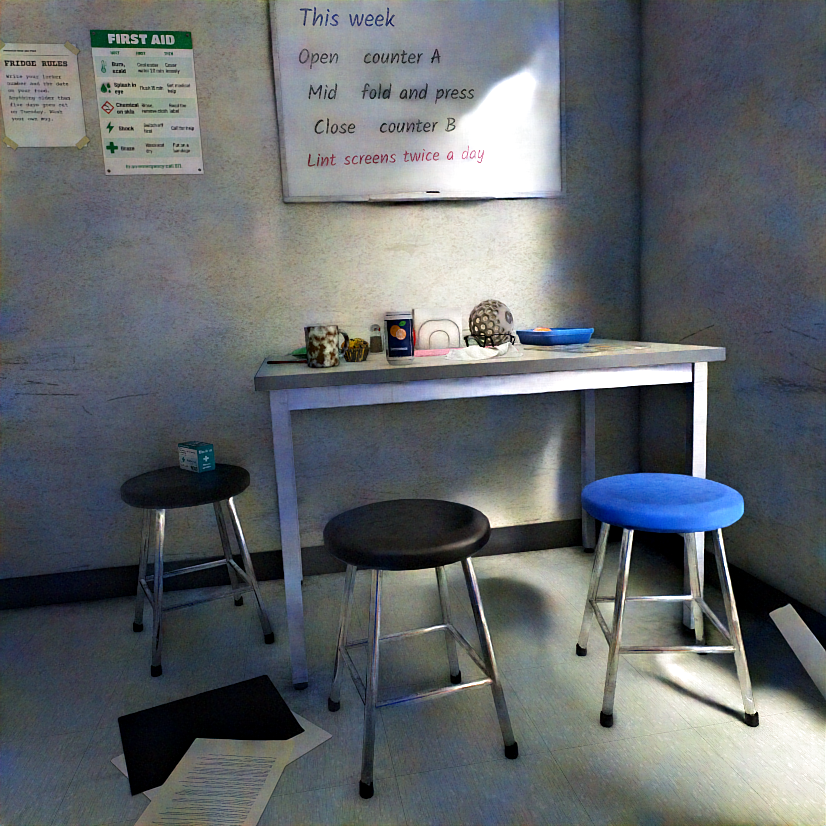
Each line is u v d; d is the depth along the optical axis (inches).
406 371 58.94
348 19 80.90
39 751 55.36
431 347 82.40
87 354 81.47
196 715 59.18
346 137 82.74
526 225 88.66
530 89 85.83
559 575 86.14
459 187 85.98
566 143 88.07
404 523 51.30
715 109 74.00
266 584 87.79
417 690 61.60
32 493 82.58
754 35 67.24
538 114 86.44
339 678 58.29
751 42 67.73
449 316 82.17
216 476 69.81
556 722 55.90
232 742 55.10
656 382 64.80
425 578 87.25
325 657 68.34
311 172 82.60
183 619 78.64
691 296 80.94
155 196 80.34
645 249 90.45
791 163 63.64
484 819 45.69
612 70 87.79
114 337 81.73
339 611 78.77
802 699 57.44
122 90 78.07
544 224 89.06
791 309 65.00
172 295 82.22
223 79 79.86
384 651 68.97
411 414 89.50
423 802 47.54
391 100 83.06
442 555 47.27
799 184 62.85
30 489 82.47
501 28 84.15
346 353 68.01
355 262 85.48
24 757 54.67
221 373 84.51
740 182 70.86
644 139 88.70
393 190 84.60
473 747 53.23
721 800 46.38
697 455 66.31
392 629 73.67
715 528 52.31
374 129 83.19
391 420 89.14
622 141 89.34
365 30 81.41
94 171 78.82
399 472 90.32
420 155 84.58
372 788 48.36
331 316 85.90
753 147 68.55
